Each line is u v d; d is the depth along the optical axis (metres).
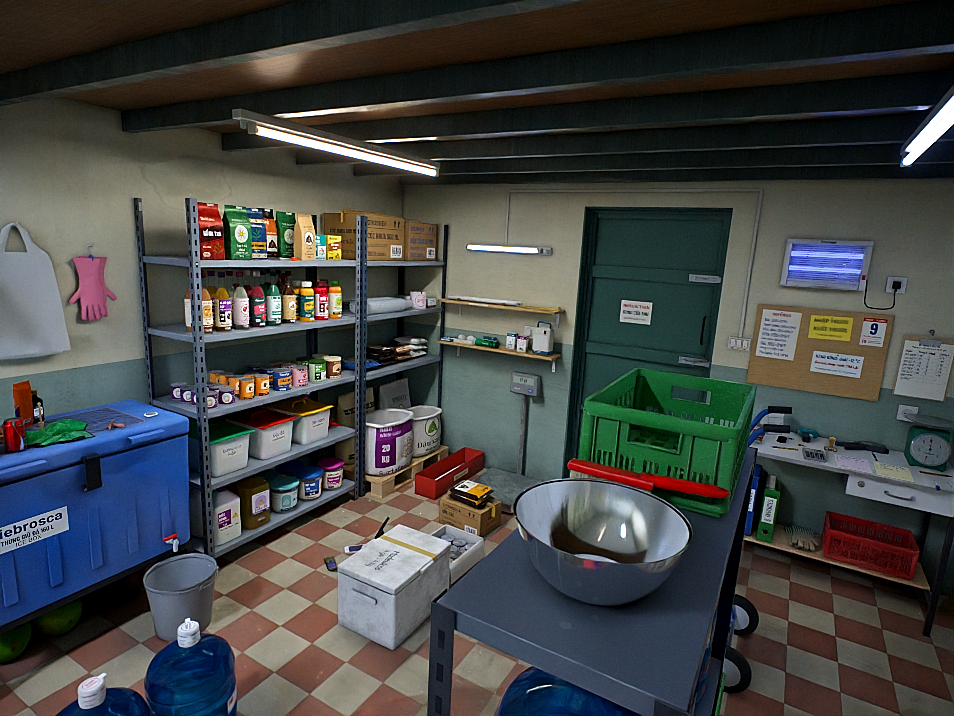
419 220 4.410
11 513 1.987
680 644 0.657
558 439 4.075
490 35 1.432
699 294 3.569
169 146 2.806
